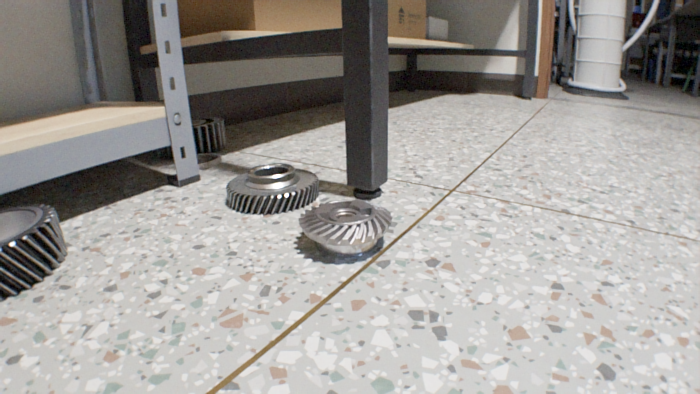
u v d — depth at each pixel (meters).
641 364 0.186
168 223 0.408
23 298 0.266
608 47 1.601
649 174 0.524
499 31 1.510
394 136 0.797
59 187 0.551
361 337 0.234
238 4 0.591
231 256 0.337
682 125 0.992
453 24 1.618
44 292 0.276
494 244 0.341
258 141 0.794
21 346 0.214
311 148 0.716
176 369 0.207
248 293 0.282
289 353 0.222
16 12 0.528
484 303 0.260
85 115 0.469
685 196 0.431
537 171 0.547
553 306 0.249
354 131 0.431
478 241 0.348
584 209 0.407
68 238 0.374
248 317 0.255
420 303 0.265
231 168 0.607
